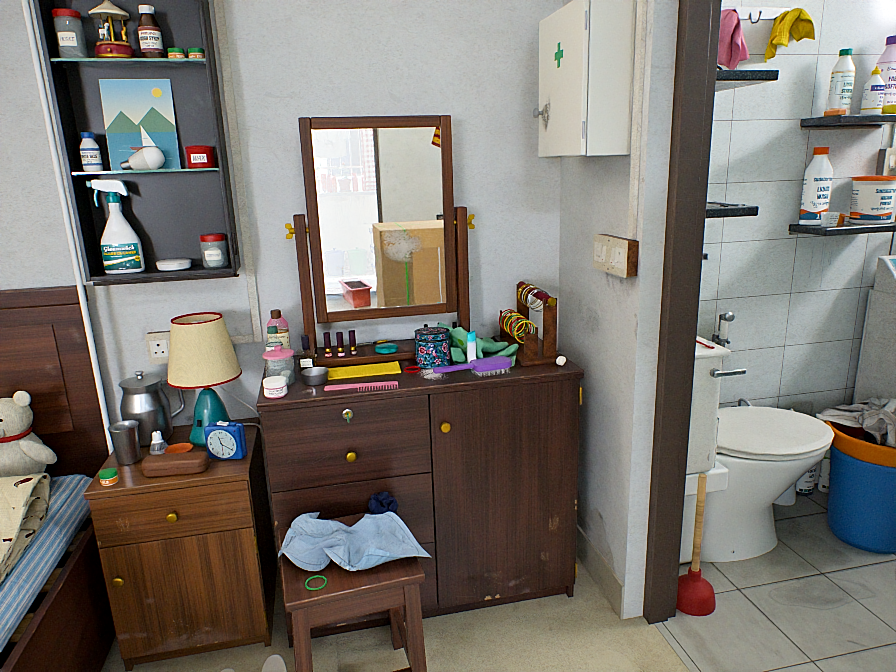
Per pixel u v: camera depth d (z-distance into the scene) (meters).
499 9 1.826
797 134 2.123
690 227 1.506
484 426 1.692
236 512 1.624
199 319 1.789
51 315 1.733
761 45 2.016
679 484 1.706
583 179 1.827
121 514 1.561
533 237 2.025
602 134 1.525
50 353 1.753
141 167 1.651
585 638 1.756
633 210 1.537
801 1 2.007
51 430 1.806
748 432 2.030
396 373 1.729
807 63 2.065
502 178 1.954
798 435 1.997
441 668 1.668
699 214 1.514
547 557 1.845
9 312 1.709
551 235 2.036
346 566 1.381
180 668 1.697
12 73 1.613
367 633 1.802
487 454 1.715
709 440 1.826
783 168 2.145
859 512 2.064
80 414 1.816
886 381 2.263
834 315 2.345
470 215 1.854
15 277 1.734
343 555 1.394
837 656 1.661
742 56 1.954
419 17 1.786
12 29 1.590
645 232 1.528
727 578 1.982
